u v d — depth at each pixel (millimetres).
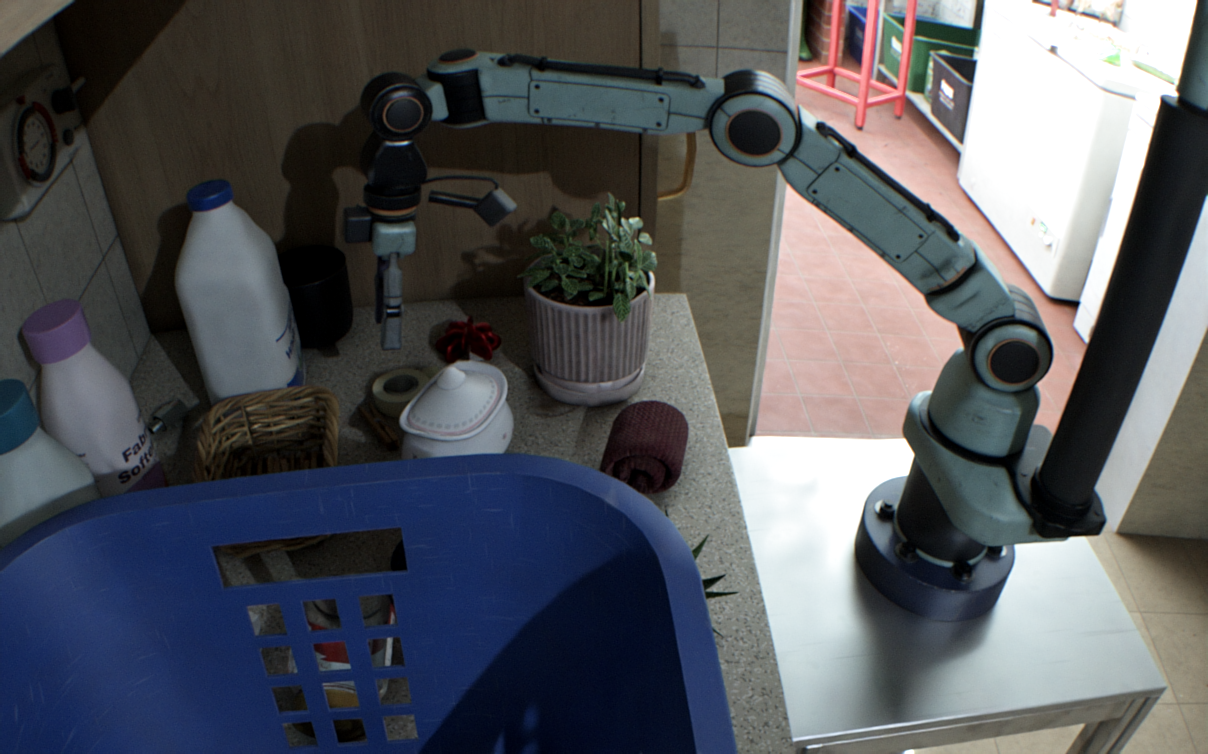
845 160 604
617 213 824
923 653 897
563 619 572
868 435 2195
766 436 2205
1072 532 724
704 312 1619
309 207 928
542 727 638
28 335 667
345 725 698
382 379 927
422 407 776
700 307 1610
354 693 679
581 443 881
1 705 526
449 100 627
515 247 975
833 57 3362
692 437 878
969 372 750
